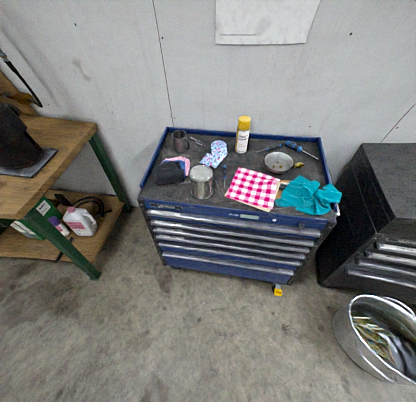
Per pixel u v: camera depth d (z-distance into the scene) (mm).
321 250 1674
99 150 1667
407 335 1480
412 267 1269
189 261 1593
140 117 1483
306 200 1061
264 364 1484
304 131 1378
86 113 1533
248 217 1095
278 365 1482
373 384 1472
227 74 1204
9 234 1930
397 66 1116
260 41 1080
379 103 1221
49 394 1473
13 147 1196
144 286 1787
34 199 1175
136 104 1419
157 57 1201
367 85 1167
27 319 1697
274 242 1220
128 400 1416
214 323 1619
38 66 1370
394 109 1239
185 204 1097
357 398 1435
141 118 1487
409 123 1287
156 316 1655
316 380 1454
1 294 1814
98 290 1781
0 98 1559
